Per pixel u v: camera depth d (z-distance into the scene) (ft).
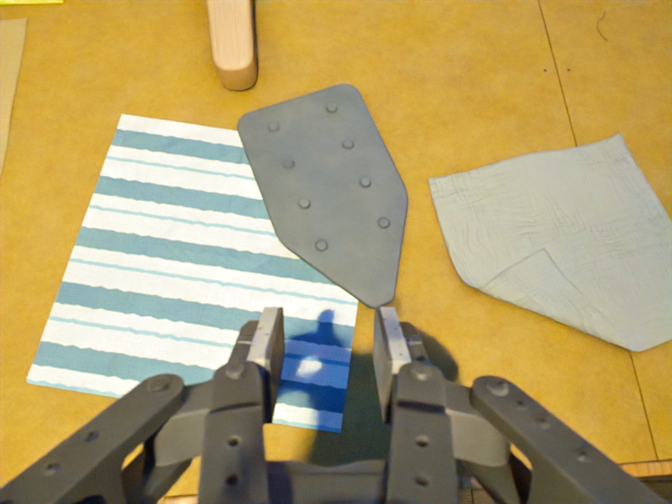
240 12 1.591
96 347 1.340
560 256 1.477
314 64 1.697
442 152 1.592
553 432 0.308
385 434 1.291
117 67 1.666
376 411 1.310
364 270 1.413
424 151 1.591
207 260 1.431
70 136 1.568
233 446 0.270
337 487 0.265
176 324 1.370
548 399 1.335
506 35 1.770
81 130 1.577
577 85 1.703
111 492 0.290
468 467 0.369
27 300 1.381
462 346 1.377
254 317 1.384
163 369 1.326
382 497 0.259
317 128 1.573
